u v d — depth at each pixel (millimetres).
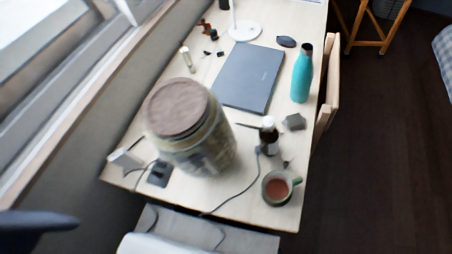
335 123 1560
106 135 591
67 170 472
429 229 1154
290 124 703
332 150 1435
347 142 1477
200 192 577
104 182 599
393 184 1315
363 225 1160
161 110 397
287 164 627
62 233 467
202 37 956
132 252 443
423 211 1217
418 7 2569
